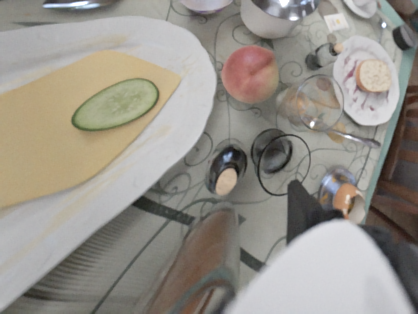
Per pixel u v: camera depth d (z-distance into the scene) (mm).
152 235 130
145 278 125
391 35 526
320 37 361
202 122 167
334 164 243
